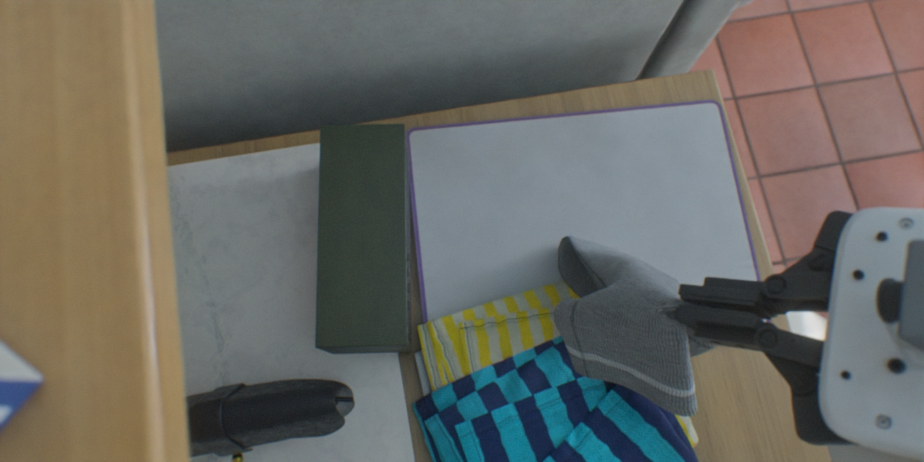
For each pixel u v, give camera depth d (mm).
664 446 501
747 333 326
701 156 603
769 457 544
